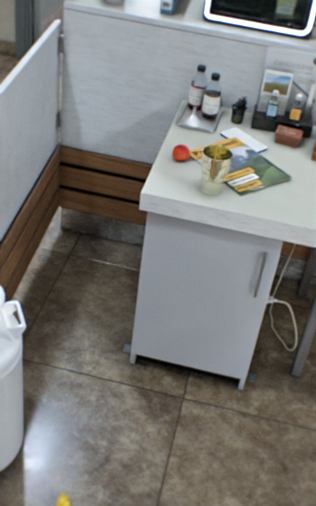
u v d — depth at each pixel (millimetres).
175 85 2583
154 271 2231
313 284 3016
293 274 3007
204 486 2164
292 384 2542
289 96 2448
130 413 2356
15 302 1974
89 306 2750
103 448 2234
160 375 2505
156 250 2180
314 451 2316
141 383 2466
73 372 2471
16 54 4525
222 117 2485
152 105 2651
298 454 2300
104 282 2874
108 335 2635
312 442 2345
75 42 2567
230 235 2087
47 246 3019
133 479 2156
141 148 2771
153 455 2234
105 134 2768
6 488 2084
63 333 2617
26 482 2107
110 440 2261
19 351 1926
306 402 2482
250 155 2265
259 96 2465
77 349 2561
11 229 2365
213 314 2285
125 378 2476
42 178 2637
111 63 2586
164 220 2106
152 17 2461
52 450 2207
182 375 2517
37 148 2551
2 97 2055
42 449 2205
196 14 2536
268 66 2401
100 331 2647
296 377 2572
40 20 4509
